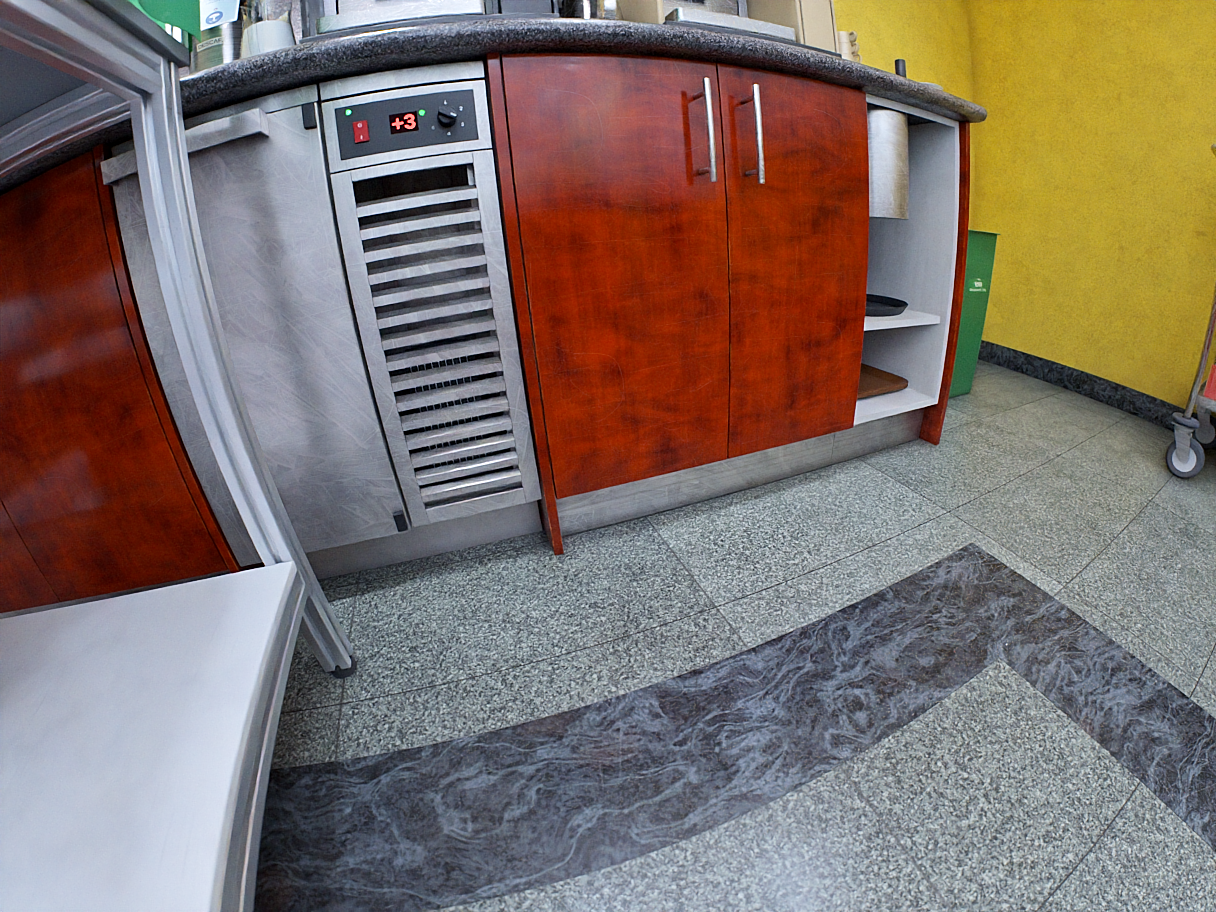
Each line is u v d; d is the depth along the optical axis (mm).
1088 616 548
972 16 1234
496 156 610
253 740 328
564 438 812
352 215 587
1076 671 472
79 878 160
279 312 597
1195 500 710
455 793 482
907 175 834
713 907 344
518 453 817
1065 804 323
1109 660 464
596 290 725
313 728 560
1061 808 321
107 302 487
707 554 867
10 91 187
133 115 294
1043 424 1204
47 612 432
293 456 685
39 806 197
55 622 416
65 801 211
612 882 380
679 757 511
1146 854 223
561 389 775
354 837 420
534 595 809
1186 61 565
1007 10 1078
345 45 439
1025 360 1639
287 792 464
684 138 660
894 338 1198
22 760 229
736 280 787
